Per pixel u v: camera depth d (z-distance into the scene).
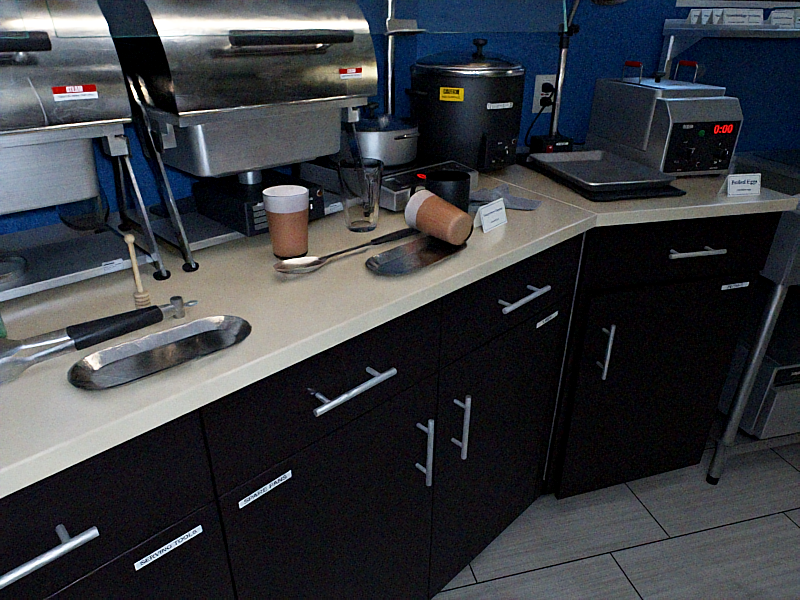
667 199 1.286
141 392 0.607
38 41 0.613
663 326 1.399
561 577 1.473
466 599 1.415
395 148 1.255
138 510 0.648
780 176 1.796
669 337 1.423
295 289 0.842
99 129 0.733
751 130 2.019
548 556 1.530
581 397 1.426
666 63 1.741
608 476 1.604
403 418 0.970
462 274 0.907
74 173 0.755
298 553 0.888
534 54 1.701
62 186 0.751
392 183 1.182
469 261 0.945
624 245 1.270
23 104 0.652
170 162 0.950
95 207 1.019
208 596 0.777
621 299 1.318
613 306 1.320
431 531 1.188
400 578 1.158
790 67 1.944
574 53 1.731
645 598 1.421
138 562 0.672
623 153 1.555
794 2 1.839
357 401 0.866
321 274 0.892
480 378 1.116
